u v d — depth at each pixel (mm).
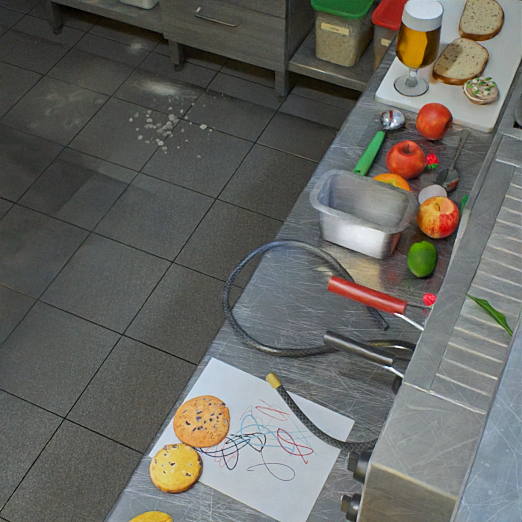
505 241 984
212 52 2976
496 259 961
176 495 1167
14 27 3335
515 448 474
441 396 850
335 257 1441
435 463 800
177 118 2986
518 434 480
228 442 1217
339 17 2792
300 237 1470
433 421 829
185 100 3049
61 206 2714
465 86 1676
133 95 3067
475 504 453
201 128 2953
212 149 2884
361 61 2874
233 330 1344
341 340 1187
